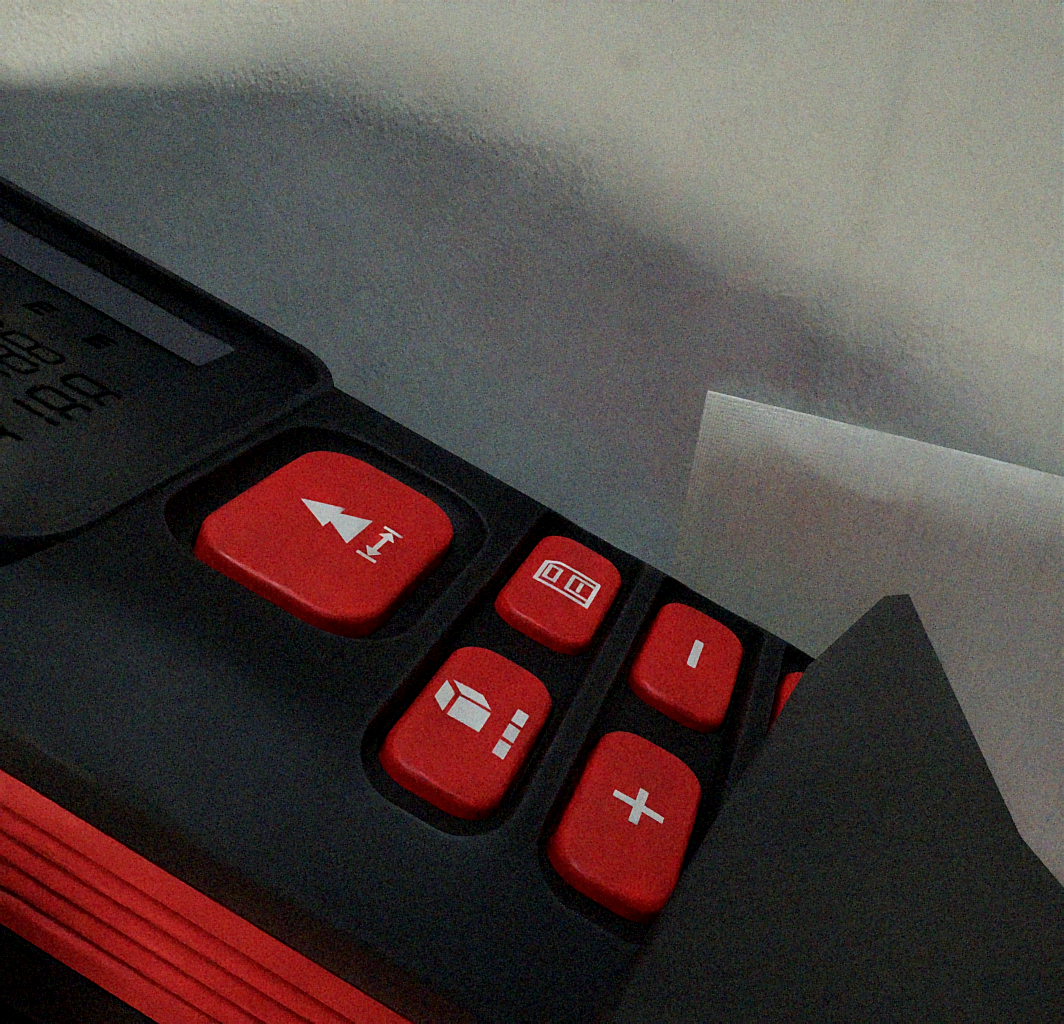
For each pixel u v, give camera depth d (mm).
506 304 100
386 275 103
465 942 59
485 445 106
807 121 88
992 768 101
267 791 61
